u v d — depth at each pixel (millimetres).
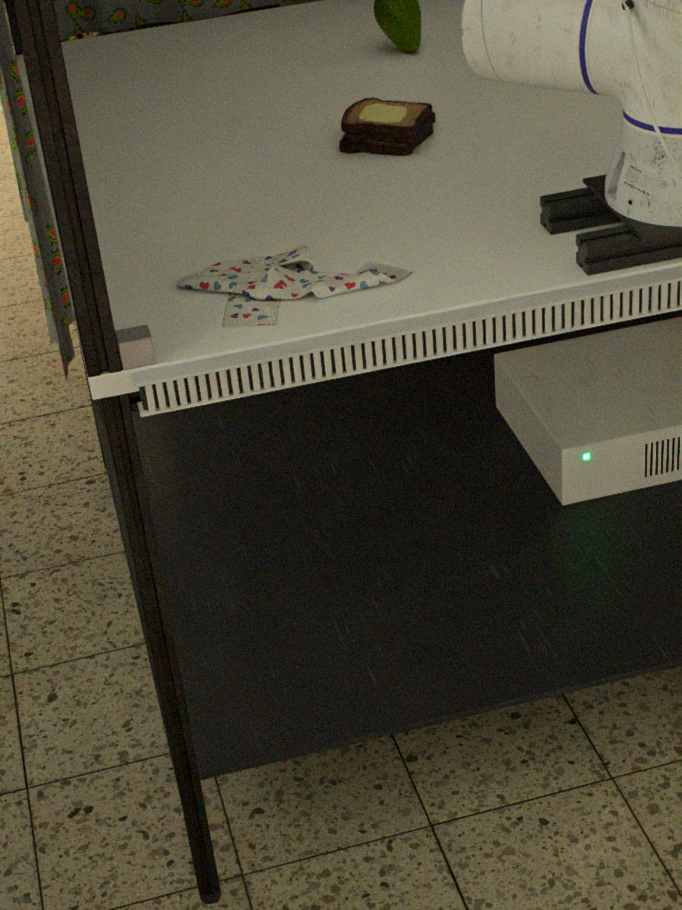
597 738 2524
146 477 2875
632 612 2428
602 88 1897
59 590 2987
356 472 2829
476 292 1892
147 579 1982
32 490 3292
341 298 1910
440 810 2421
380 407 3013
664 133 1857
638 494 2694
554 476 2695
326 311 1884
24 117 1767
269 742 2253
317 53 2700
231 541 2681
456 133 2332
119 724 2651
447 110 2416
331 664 2386
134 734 2627
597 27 1842
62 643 2850
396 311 1869
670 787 2420
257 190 2215
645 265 1914
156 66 2715
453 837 2372
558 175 2168
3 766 2589
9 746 2629
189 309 1920
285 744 2246
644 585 2482
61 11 2868
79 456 3390
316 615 2490
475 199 2124
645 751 2490
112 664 2787
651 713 2562
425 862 2335
